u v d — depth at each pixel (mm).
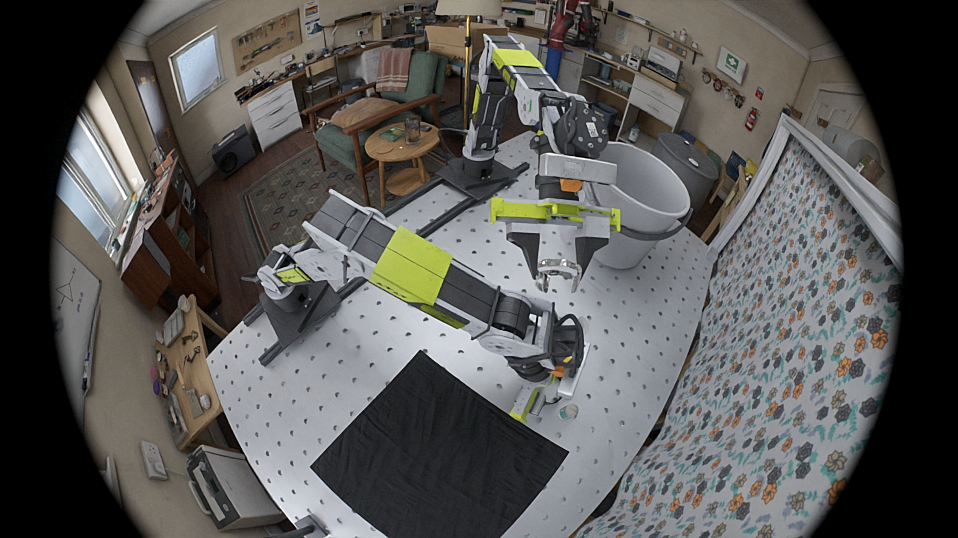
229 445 866
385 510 381
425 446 470
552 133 320
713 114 1821
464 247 741
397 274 308
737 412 248
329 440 454
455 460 457
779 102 946
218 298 1348
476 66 1592
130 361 366
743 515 78
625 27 1877
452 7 895
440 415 508
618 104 2674
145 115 610
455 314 326
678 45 1578
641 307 658
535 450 471
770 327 271
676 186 608
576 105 282
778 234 345
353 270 307
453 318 332
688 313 649
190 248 1131
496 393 540
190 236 1189
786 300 249
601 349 595
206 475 400
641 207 514
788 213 312
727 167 1884
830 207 130
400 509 386
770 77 860
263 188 2022
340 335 590
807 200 215
